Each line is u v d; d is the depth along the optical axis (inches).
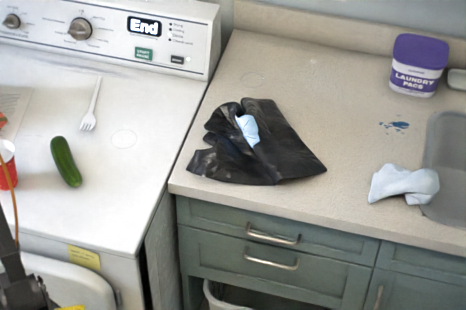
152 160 71.60
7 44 83.06
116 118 75.36
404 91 78.03
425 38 77.67
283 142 72.55
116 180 69.85
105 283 68.28
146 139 73.45
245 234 73.79
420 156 72.43
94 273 67.83
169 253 77.45
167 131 74.23
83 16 78.85
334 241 71.31
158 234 71.47
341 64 81.45
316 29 82.24
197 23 76.07
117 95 77.64
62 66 80.63
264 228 72.73
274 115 74.12
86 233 65.68
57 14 79.49
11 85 78.50
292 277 77.55
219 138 69.83
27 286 54.34
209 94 77.92
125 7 77.20
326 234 70.86
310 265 74.69
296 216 68.36
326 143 73.42
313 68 80.93
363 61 81.85
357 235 69.30
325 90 78.59
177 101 77.14
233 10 84.41
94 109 76.20
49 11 79.55
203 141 73.37
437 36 78.79
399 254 70.14
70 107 76.35
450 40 78.57
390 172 69.61
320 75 80.18
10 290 53.88
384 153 72.63
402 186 67.19
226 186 69.54
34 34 81.34
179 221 75.14
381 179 69.10
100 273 68.57
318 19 81.20
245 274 79.45
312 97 77.83
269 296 97.66
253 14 83.04
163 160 71.62
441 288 71.79
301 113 76.20
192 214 74.18
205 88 78.68
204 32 76.35
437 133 77.37
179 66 78.88
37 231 65.91
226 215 72.83
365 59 82.09
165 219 73.01
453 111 76.50
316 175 70.60
